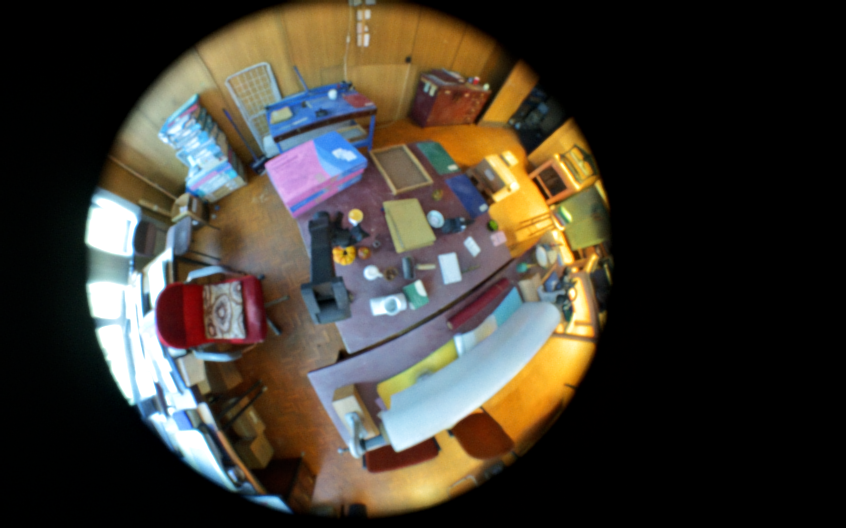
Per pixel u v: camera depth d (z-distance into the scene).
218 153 1.213
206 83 0.765
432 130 2.028
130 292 0.775
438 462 0.931
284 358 1.325
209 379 1.040
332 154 0.725
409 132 1.999
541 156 1.694
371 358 0.638
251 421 1.023
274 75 1.020
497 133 2.120
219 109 1.064
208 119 1.015
